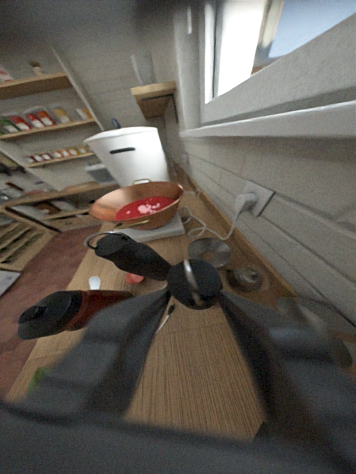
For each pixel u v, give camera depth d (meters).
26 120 1.102
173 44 0.392
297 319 0.187
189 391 0.184
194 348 0.219
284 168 0.166
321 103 0.167
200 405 0.173
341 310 0.153
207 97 0.429
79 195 1.859
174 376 0.197
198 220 0.520
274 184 0.190
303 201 0.155
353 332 0.129
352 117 0.077
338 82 0.137
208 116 0.445
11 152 1.160
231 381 0.186
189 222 0.518
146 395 0.187
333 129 0.086
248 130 0.161
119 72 0.961
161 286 0.317
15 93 0.921
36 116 1.017
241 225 0.338
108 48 0.866
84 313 0.175
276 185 0.187
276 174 0.181
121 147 0.461
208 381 0.189
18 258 1.496
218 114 0.380
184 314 0.262
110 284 0.343
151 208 0.444
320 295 0.174
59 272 1.372
